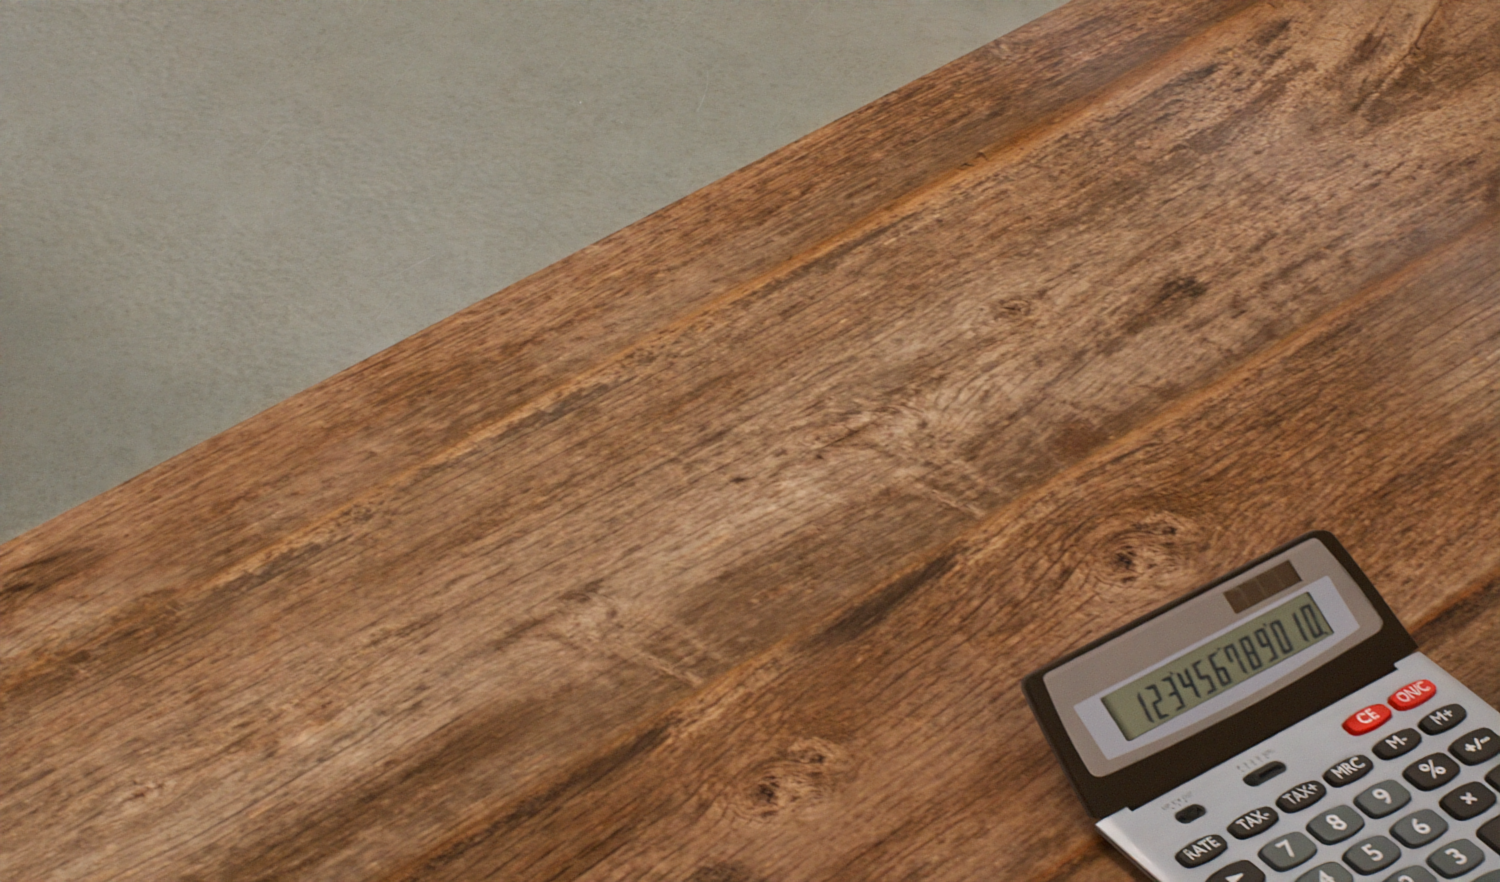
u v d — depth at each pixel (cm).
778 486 139.0
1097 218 150.3
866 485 139.2
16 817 126.6
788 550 136.7
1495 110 156.0
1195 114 155.1
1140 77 156.7
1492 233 150.4
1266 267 148.5
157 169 251.5
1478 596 136.2
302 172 251.7
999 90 155.8
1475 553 137.7
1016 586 135.8
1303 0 160.8
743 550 136.6
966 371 143.7
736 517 137.8
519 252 246.7
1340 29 159.5
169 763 128.6
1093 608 135.1
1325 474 140.4
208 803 127.4
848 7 266.3
